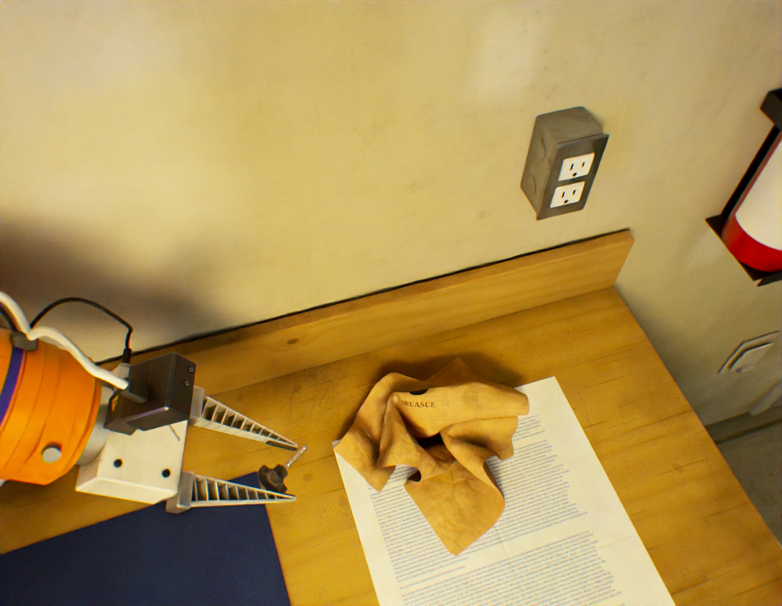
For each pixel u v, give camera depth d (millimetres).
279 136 603
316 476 793
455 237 803
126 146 561
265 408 842
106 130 543
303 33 531
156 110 543
